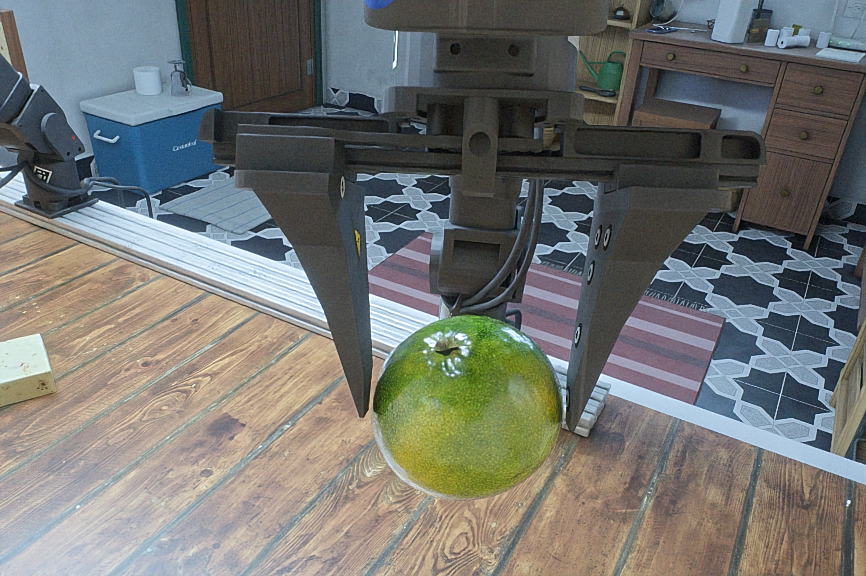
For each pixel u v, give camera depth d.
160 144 3.018
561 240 2.894
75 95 3.000
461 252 0.558
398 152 0.219
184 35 3.378
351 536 0.491
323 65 4.359
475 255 0.557
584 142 0.219
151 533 0.484
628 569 0.480
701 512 0.529
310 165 0.201
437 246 0.573
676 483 0.554
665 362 2.157
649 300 2.487
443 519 0.509
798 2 3.000
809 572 0.487
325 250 0.212
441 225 2.955
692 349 2.228
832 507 0.542
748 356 2.223
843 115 2.689
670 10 3.184
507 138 0.205
